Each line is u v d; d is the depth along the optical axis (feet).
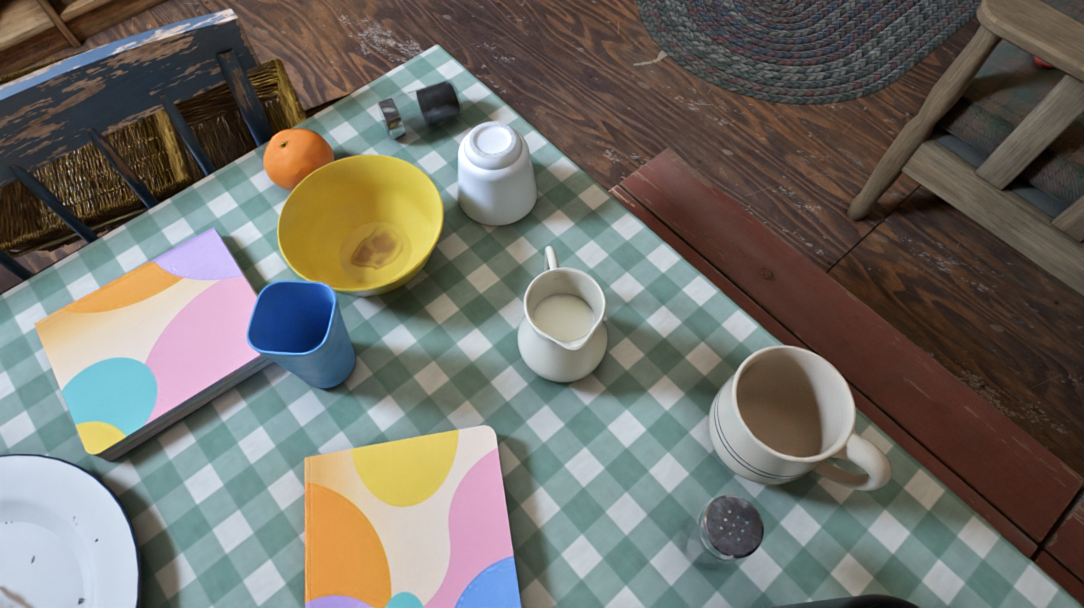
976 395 2.906
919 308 4.768
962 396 2.904
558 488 1.751
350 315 2.000
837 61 5.970
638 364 1.922
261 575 1.649
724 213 3.381
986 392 4.459
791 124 5.623
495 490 1.684
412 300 2.025
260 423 1.838
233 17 2.119
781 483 1.640
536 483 1.757
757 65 5.946
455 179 2.251
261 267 2.083
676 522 1.709
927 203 5.220
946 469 2.750
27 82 1.921
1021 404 4.417
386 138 2.340
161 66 2.103
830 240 5.053
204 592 1.630
